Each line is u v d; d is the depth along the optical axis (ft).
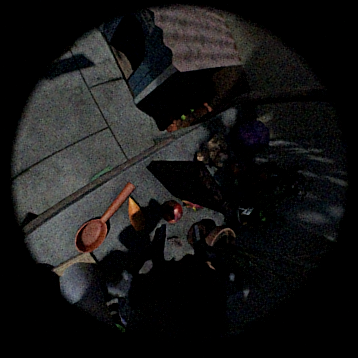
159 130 4.651
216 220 2.258
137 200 1.492
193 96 4.915
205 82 5.298
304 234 1.776
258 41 3.408
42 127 2.899
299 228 1.885
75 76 3.172
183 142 1.780
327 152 2.952
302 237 1.757
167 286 0.378
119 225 1.399
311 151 3.272
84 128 3.437
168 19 1.971
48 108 2.925
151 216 1.598
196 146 1.908
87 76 3.336
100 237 1.233
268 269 1.236
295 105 3.705
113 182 1.343
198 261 0.464
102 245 1.312
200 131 1.930
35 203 2.908
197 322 0.237
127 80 3.681
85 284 0.922
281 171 2.132
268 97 2.526
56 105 3.020
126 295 0.383
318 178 2.474
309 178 2.587
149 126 4.444
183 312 0.253
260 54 3.592
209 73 4.110
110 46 3.377
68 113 3.194
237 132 2.197
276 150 4.046
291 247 1.722
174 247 1.714
